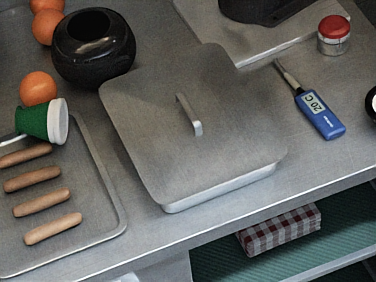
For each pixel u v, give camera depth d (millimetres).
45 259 1736
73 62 1917
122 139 1821
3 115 1986
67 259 1754
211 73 1891
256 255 2175
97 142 1912
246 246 2148
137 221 1785
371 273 2490
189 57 1927
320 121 1850
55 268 1745
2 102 2008
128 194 1825
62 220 1777
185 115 1835
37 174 1851
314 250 2165
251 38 2010
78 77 1933
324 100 1905
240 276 2148
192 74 1896
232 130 1798
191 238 1754
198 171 1751
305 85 1934
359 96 1900
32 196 1849
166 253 1761
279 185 1795
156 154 1786
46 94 1932
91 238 1751
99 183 1847
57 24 1981
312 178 1795
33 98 1929
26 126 1881
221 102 1843
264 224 2159
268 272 2146
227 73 1888
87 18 2032
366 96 1834
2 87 2034
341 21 1942
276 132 1786
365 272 2494
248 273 2150
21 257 1768
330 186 1792
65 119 1924
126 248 1752
